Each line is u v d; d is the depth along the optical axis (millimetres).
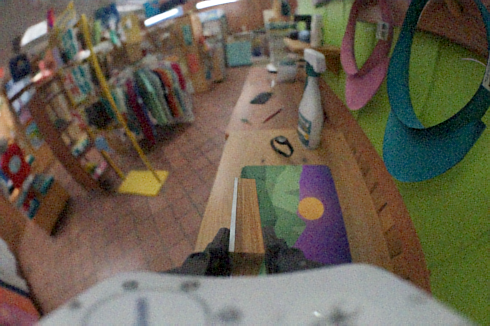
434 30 94
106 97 1007
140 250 1114
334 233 297
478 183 79
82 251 1029
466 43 53
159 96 1850
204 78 3296
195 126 2459
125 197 1543
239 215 131
